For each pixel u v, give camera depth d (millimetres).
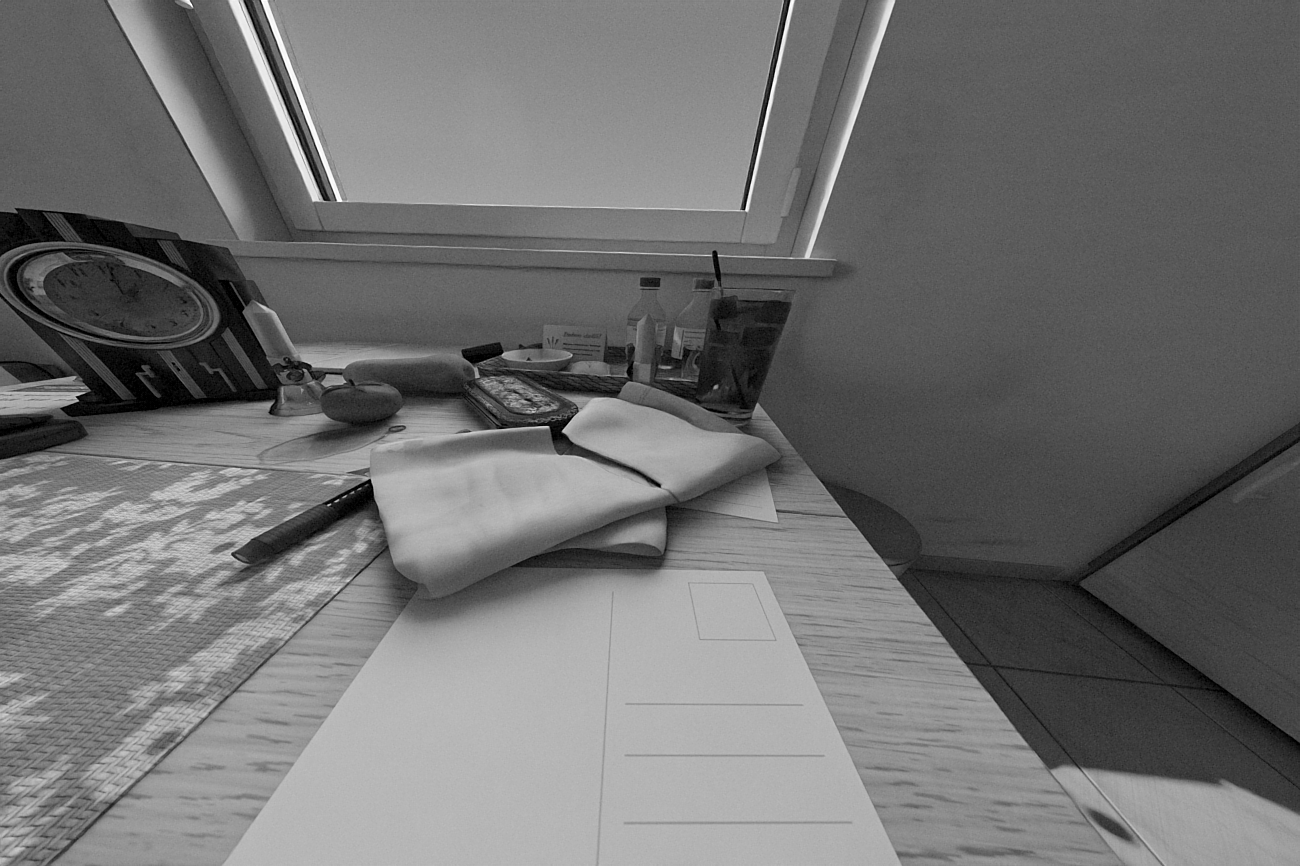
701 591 139
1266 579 600
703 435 262
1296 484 582
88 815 76
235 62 510
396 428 282
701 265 521
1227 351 545
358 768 85
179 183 547
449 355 354
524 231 606
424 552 133
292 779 83
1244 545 625
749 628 125
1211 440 636
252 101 535
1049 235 480
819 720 98
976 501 777
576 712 98
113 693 98
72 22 447
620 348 576
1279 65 373
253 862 71
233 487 194
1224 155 418
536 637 118
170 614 121
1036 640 743
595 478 184
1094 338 553
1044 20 371
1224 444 639
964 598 841
